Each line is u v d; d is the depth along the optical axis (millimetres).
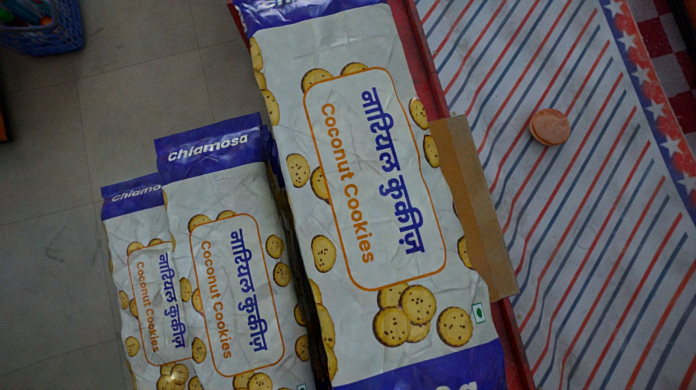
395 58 380
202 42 1761
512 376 821
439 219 354
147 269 677
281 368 506
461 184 718
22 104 1692
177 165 546
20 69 1718
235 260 524
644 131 919
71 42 1669
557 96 928
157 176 730
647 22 1835
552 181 893
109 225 688
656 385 826
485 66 935
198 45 1758
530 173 895
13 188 1631
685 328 846
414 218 351
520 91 927
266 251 527
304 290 634
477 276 345
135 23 1769
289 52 378
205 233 530
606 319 844
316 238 349
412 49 938
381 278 342
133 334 658
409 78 382
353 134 364
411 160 361
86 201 1630
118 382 1515
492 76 932
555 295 850
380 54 379
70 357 1526
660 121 924
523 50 945
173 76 1730
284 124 368
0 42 1614
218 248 526
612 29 962
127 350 655
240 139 563
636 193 893
